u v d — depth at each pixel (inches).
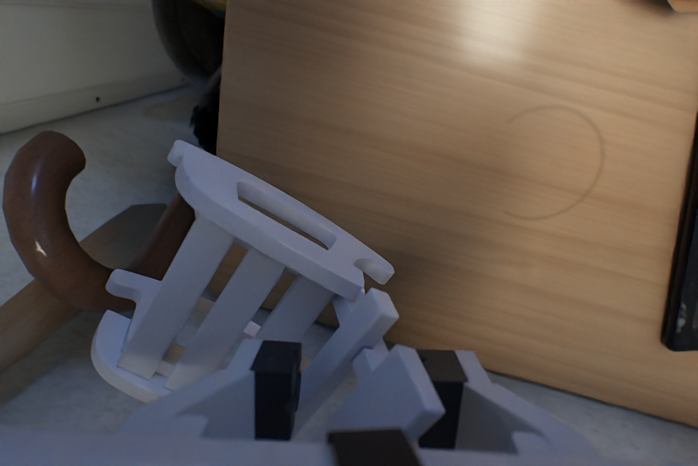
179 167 4.22
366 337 3.85
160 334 4.72
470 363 3.84
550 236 10.25
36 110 19.97
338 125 9.69
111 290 5.67
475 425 3.43
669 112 8.64
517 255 10.61
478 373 3.67
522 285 10.99
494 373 12.64
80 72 22.05
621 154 9.14
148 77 27.96
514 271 10.83
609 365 11.80
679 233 9.78
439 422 3.63
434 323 11.95
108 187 16.85
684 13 7.84
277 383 3.55
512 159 9.51
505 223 10.25
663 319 10.89
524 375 12.39
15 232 7.35
